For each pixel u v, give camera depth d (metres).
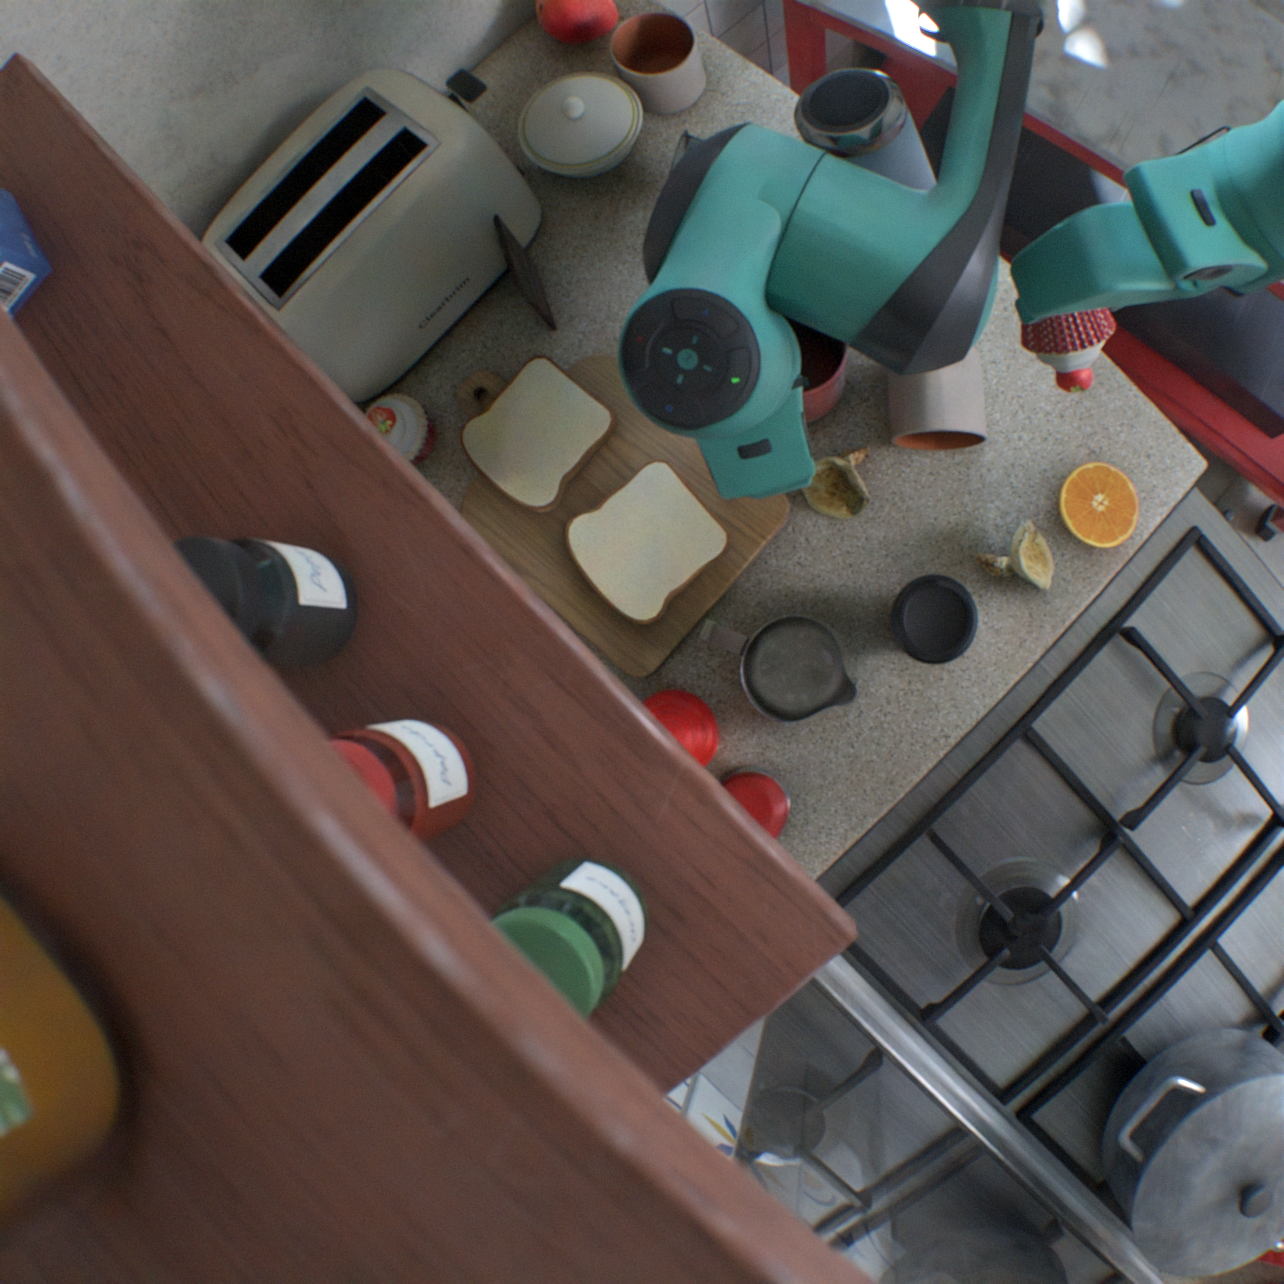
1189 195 0.412
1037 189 1.334
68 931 0.141
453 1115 0.128
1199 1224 0.588
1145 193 0.416
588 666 0.391
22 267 0.432
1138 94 0.887
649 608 0.822
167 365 0.432
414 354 0.868
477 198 0.745
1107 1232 0.724
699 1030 0.381
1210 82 0.867
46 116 0.460
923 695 0.809
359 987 0.130
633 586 0.824
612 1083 0.133
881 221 0.455
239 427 0.423
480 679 0.399
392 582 0.407
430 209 0.713
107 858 0.139
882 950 0.824
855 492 0.799
